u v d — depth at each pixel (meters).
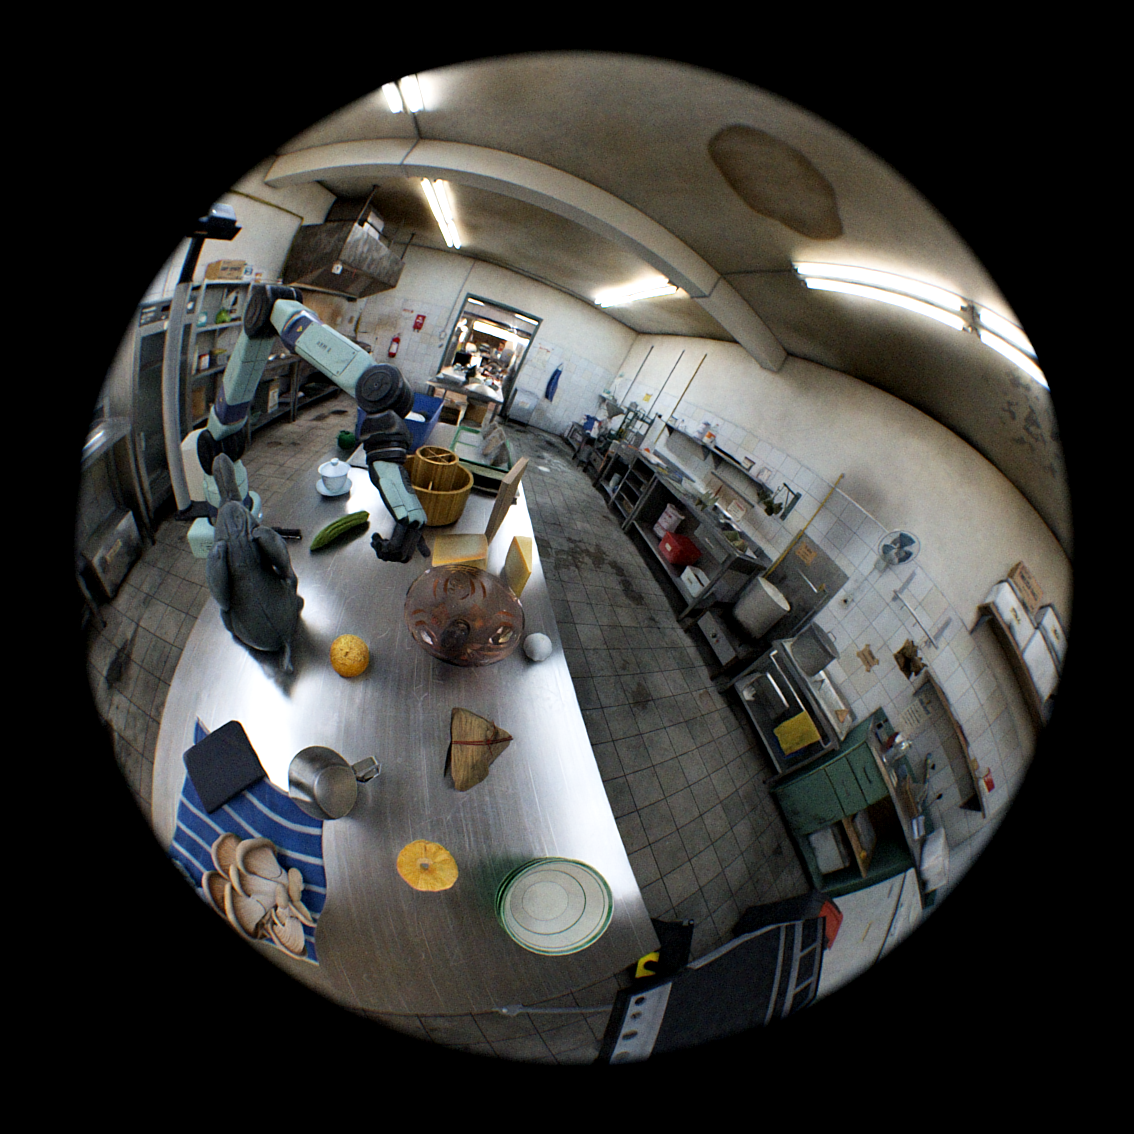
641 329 4.451
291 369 1.648
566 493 3.553
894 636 1.125
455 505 0.718
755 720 1.581
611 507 3.891
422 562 0.610
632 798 1.065
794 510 2.082
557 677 0.548
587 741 0.460
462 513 0.828
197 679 0.141
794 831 0.937
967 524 0.616
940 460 0.799
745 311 1.726
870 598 1.367
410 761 0.304
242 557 0.210
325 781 0.208
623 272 2.320
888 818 0.551
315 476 0.617
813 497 1.914
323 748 0.194
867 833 0.556
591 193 0.916
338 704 0.303
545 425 5.839
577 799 0.363
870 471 1.412
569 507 3.261
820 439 1.837
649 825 0.962
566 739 0.448
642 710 1.536
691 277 1.495
